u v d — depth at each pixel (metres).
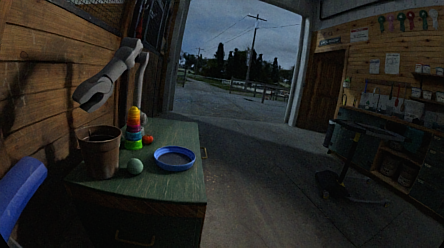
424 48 1.128
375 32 2.022
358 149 1.815
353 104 2.439
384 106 1.888
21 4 0.199
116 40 1.101
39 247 0.202
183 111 3.948
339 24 2.896
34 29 0.324
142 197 0.410
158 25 1.986
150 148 0.732
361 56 2.382
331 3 3.070
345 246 0.641
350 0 2.485
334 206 1.093
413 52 1.337
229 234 0.815
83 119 0.814
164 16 2.232
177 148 0.747
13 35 0.217
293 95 4.260
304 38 3.905
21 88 0.316
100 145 0.396
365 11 2.156
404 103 1.530
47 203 0.403
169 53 3.219
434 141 0.760
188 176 0.574
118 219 0.414
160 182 0.503
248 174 1.580
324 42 3.378
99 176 0.415
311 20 3.696
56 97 0.549
